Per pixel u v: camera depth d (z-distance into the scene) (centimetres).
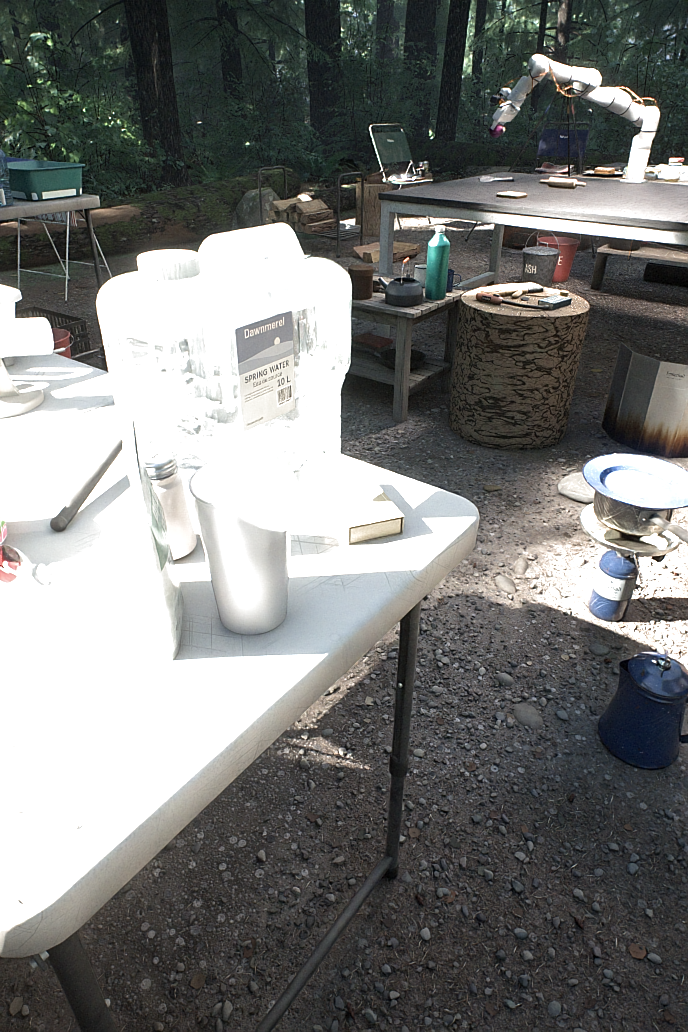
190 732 50.2
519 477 243.7
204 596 63.8
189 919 112.6
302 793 133.1
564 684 157.8
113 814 44.5
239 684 54.3
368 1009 102.0
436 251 260.3
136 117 1355.1
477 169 919.8
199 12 1255.8
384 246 325.1
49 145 835.3
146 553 51.1
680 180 403.6
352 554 69.7
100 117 818.3
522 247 593.6
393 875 117.6
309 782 135.0
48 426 96.9
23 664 56.1
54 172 294.6
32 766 47.6
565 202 288.4
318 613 61.8
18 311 354.9
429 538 72.3
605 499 158.2
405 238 645.4
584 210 268.6
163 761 48.0
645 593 186.5
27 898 39.8
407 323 260.0
